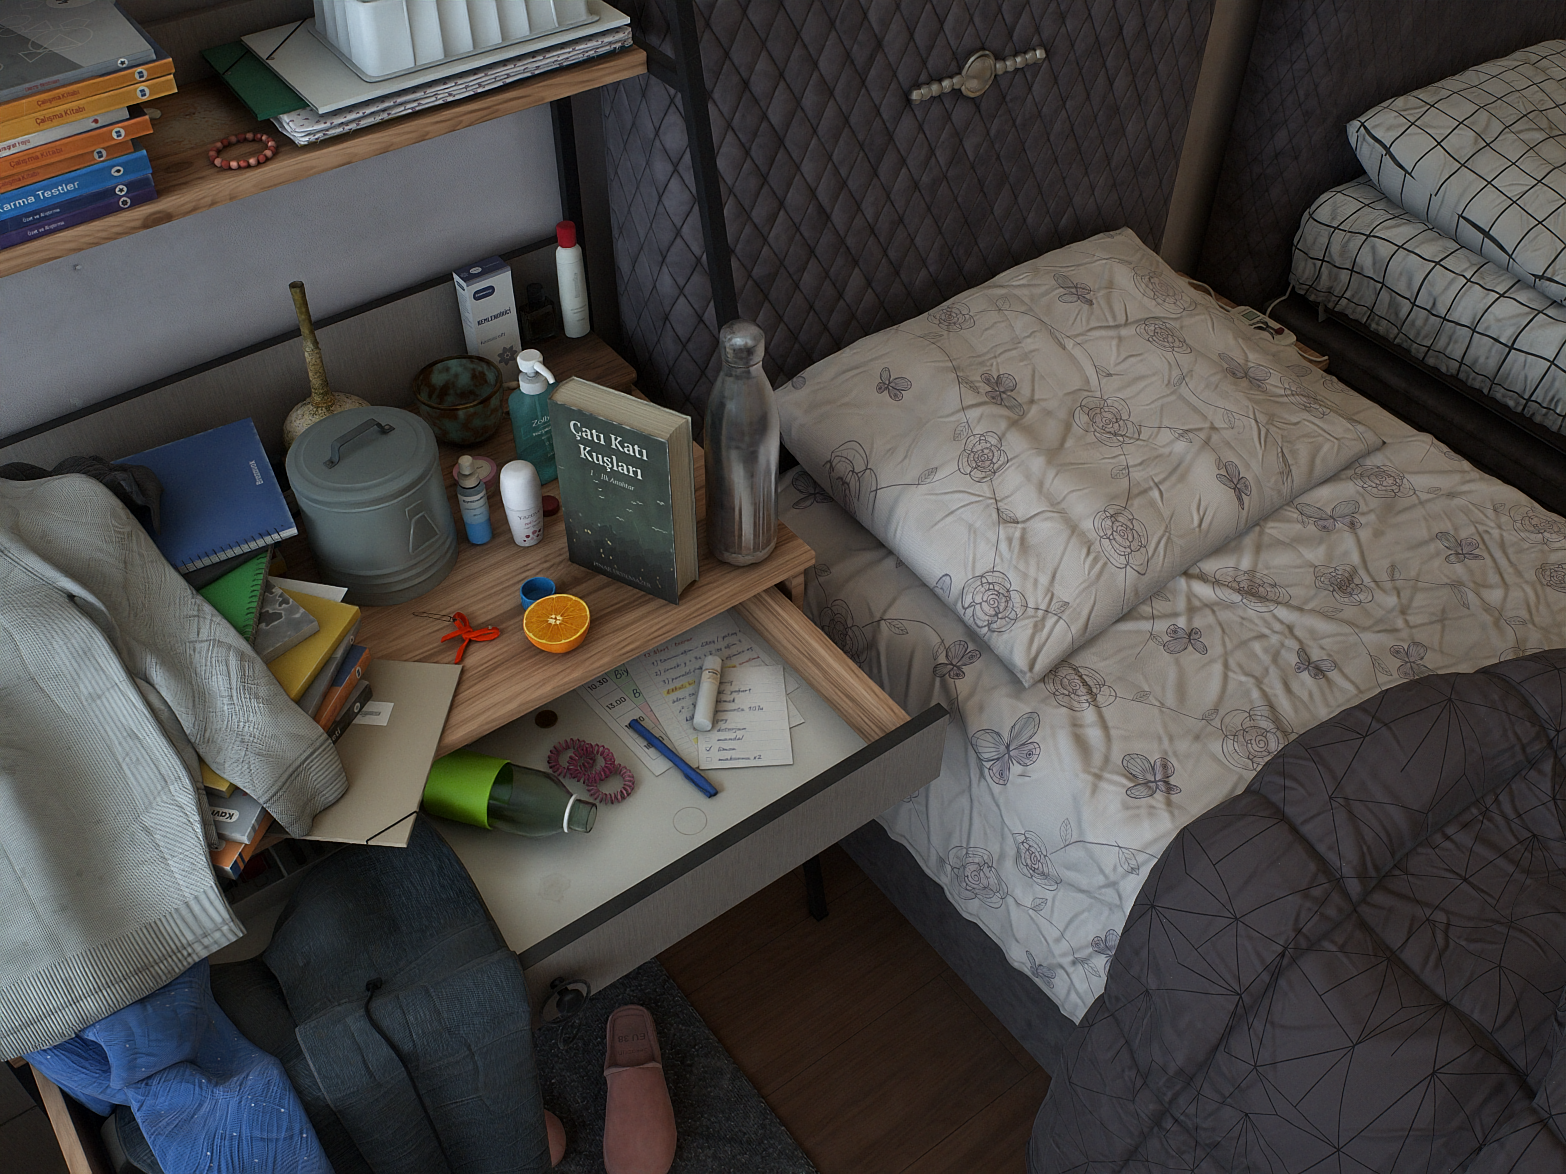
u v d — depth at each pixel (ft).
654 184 5.250
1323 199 8.076
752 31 4.943
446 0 4.120
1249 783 4.681
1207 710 5.221
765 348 5.962
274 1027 4.064
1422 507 6.068
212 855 3.952
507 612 4.876
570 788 4.920
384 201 5.202
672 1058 6.242
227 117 4.219
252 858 4.609
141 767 4.009
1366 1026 4.114
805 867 6.605
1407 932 4.328
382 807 4.248
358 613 4.569
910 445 5.641
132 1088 3.647
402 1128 4.069
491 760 4.720
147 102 4.299
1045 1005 5.662
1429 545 5.885
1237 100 8.274
